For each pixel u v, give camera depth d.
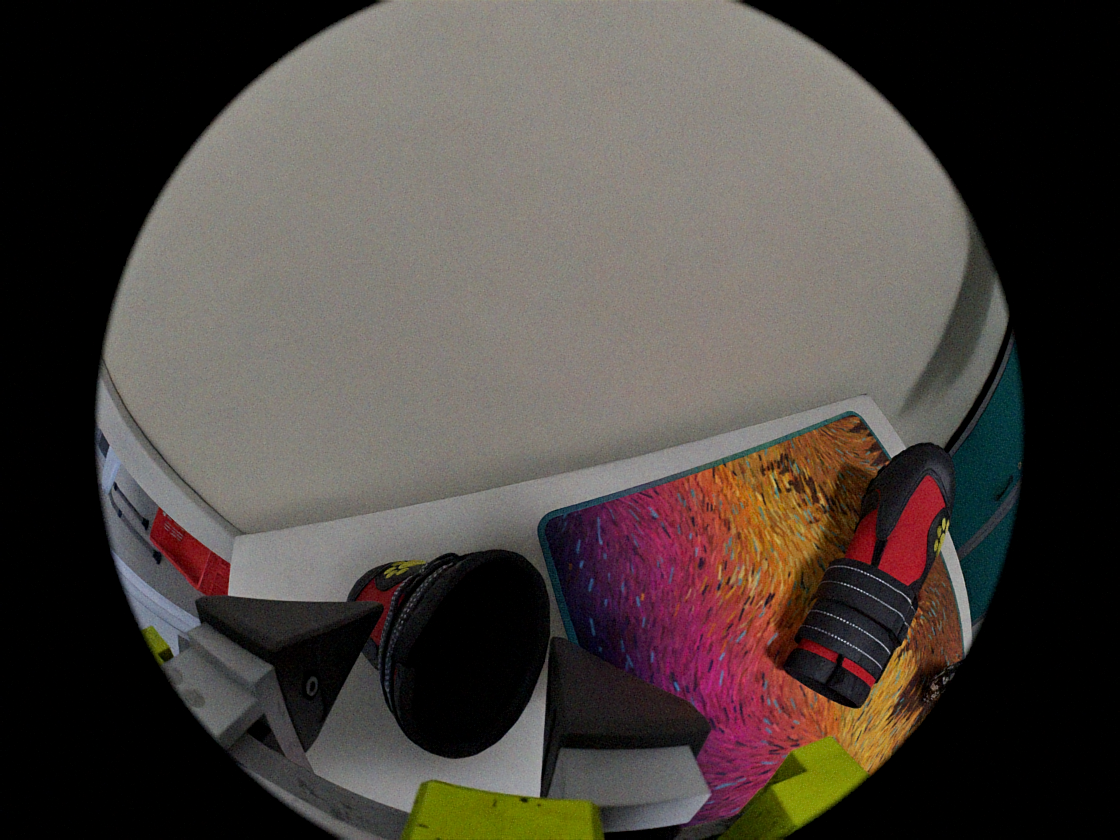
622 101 0.104
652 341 0.203
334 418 0.191
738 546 0.205
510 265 0.152
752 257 0.170
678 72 0.093
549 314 0.176
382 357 0.171
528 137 0.111
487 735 0.078
